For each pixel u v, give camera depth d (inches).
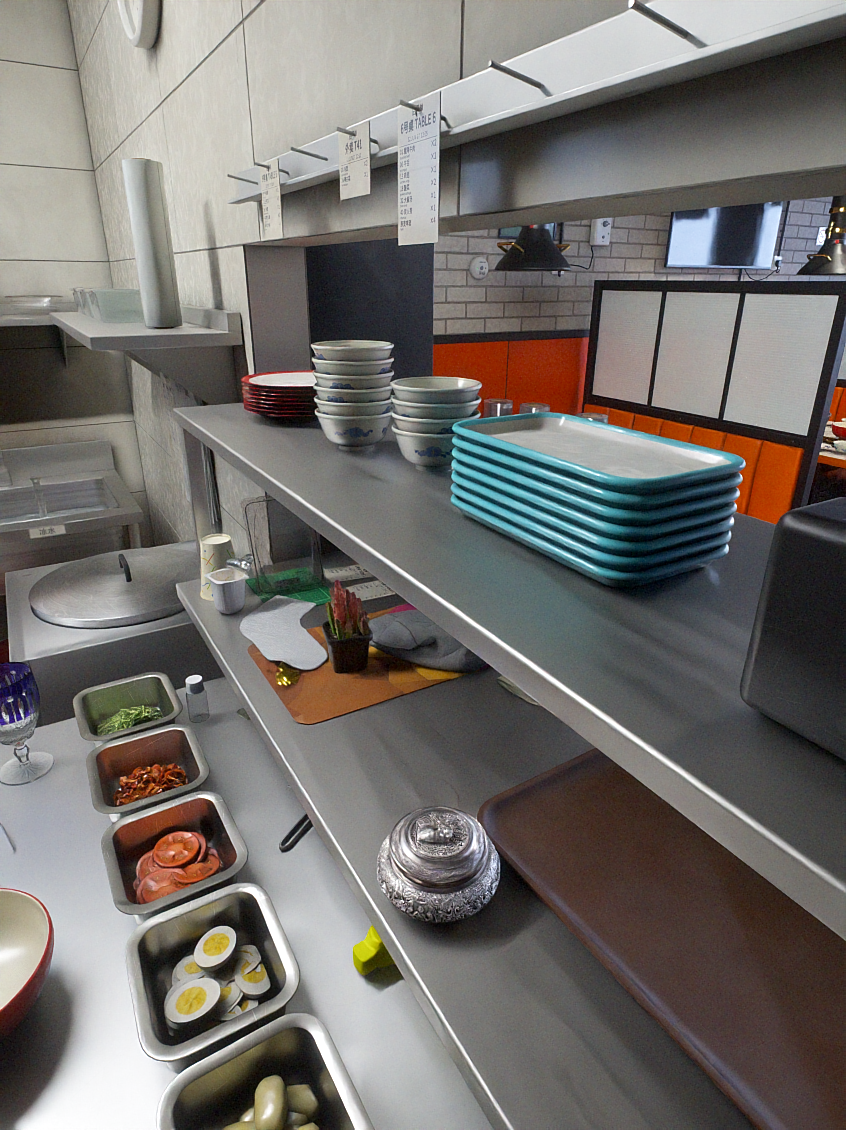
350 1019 28.96
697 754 13.36
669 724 14.26
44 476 104.23
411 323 60.82
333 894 34.83
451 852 25.05
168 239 51.68
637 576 19.68
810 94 14.38
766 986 22.90
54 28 88.48
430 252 59.44
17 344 98.10
